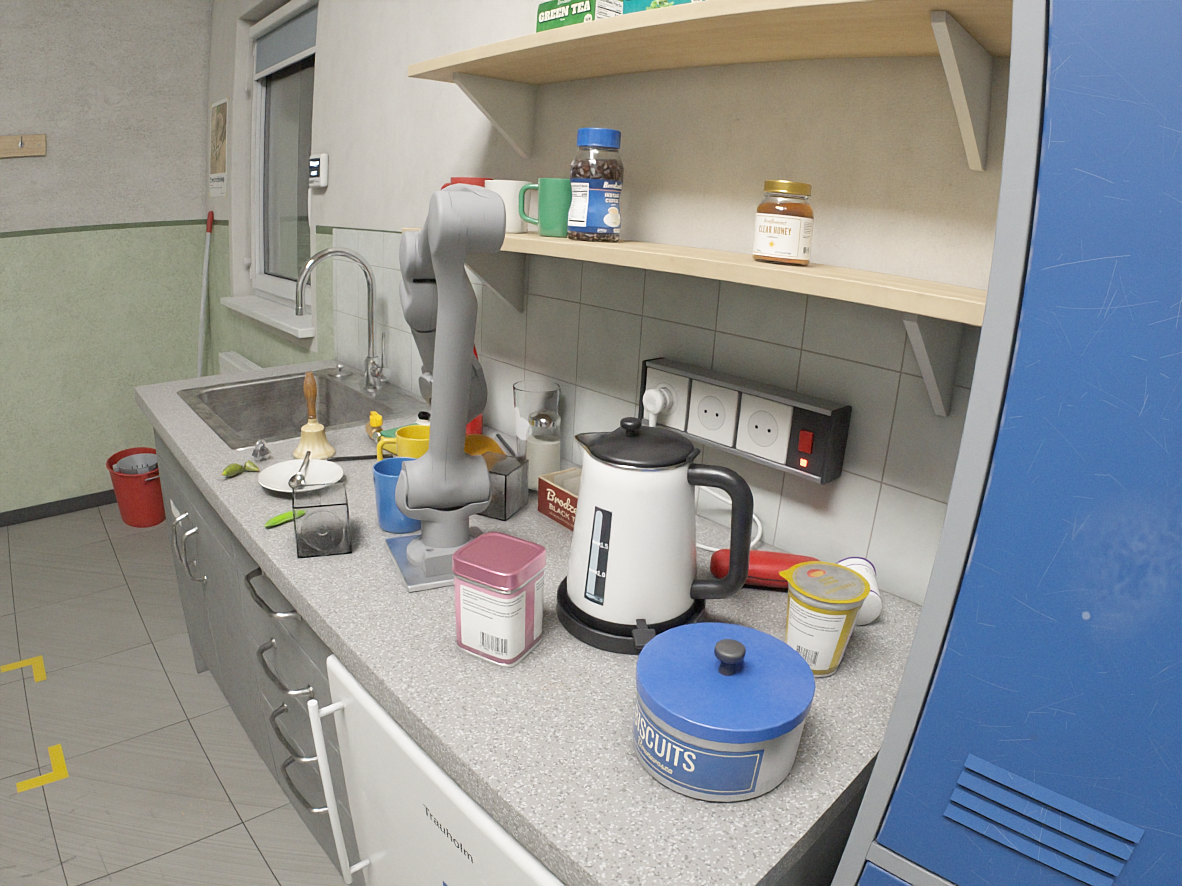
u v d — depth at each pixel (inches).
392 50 63.51
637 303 45.96
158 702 69.49
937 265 31.97
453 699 26.40
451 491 34.89
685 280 42.87
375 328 67.43
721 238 40.79
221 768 62.06
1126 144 11.95
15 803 50.38
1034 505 14.70
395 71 63.56
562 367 52.19
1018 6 12.86
